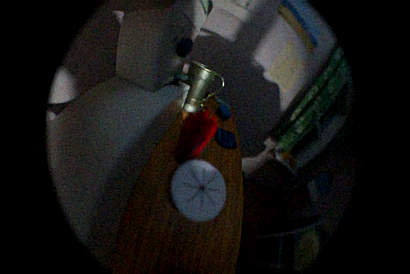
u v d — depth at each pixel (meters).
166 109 0.122
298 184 1.084
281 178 1.036
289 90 0.341
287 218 0.858
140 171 0.102
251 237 0.597
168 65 0.106
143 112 0.087
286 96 0.373
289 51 0.193
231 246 0.086
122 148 0.053
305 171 0.682
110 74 0.165
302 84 0.268
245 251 0.440
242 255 0.282
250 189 1.133
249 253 0.414
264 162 0.822
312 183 0.593
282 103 0.413
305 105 0.290
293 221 0.671
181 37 0.081
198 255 0.062
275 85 0.364
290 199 1.044
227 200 0.155
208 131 0.111
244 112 0.536
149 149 0.116
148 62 0.079
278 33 0.157
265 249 0.370
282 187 1.329
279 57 0.249
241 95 0.471
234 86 0.447
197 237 0.087
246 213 0.840
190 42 0.092
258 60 0.313
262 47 0.256
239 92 0.463
